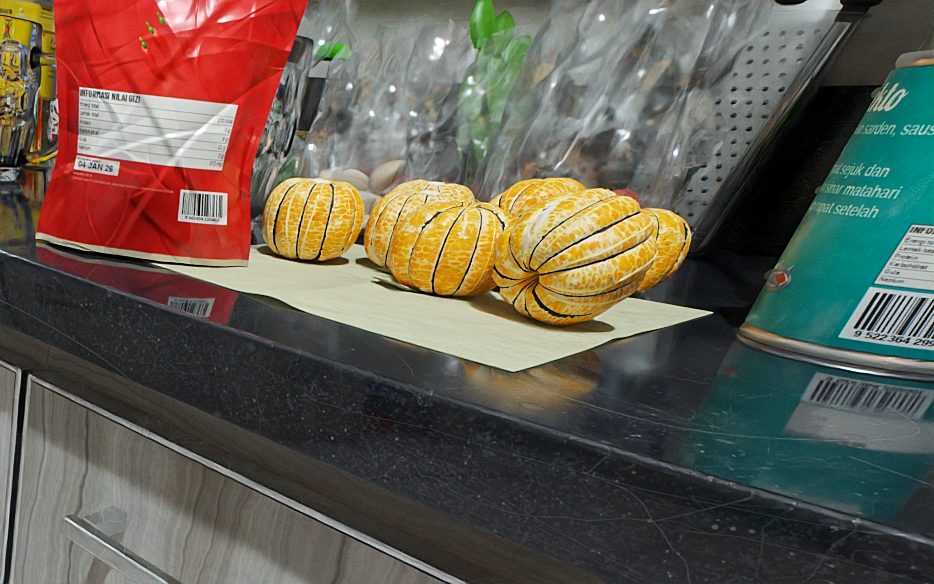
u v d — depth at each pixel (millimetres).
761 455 244
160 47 389
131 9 390
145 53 393
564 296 358
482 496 266
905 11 635
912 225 339
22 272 412
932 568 202
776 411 285
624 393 290
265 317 347
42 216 453
